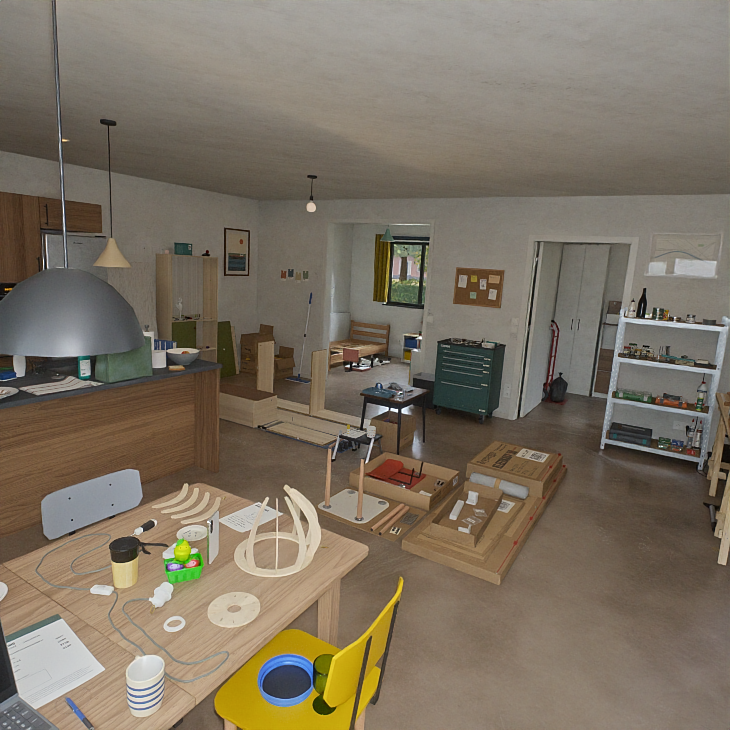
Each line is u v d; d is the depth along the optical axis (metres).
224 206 7.291
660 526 3.755
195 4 1.777
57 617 1.419
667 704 2.180
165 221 6.507
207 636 1.382
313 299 7.551
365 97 2.666
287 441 5.043
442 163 4.237
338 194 6.585
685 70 2.086
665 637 2.589
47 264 4.752
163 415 3.992
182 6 1.798
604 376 7.578
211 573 1.656
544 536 3.513
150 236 6.357
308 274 7.541
